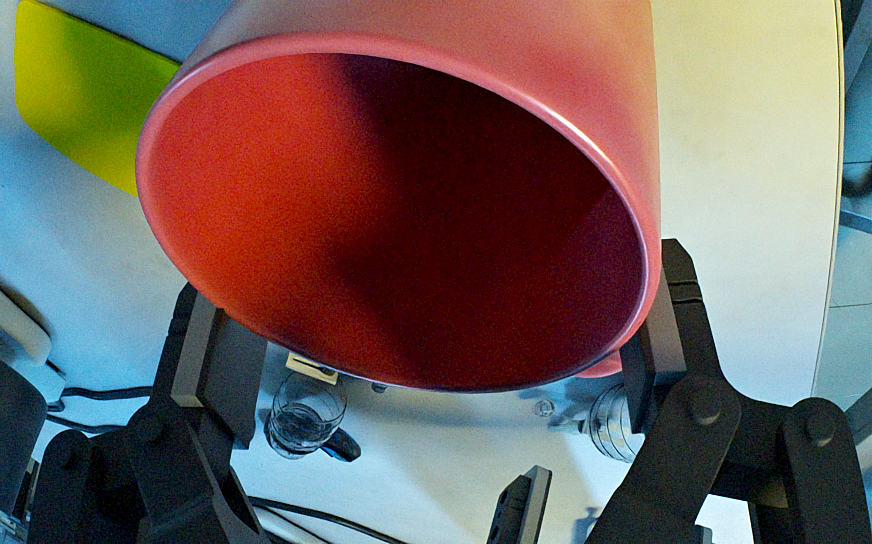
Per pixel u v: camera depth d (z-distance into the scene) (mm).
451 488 477
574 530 510
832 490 83
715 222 214
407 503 531
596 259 122
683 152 194
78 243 312
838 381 1617
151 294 336
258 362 136
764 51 160
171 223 108
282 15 74
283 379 382
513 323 132
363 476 496
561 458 393
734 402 95
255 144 134
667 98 180
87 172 262
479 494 476
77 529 94
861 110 970
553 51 77
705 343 108
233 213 126
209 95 111
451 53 69
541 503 245
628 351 119
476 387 126
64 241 314
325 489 549
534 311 130
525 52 74
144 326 370
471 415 368
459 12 74
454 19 73
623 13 97
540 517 241
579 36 82
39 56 208
